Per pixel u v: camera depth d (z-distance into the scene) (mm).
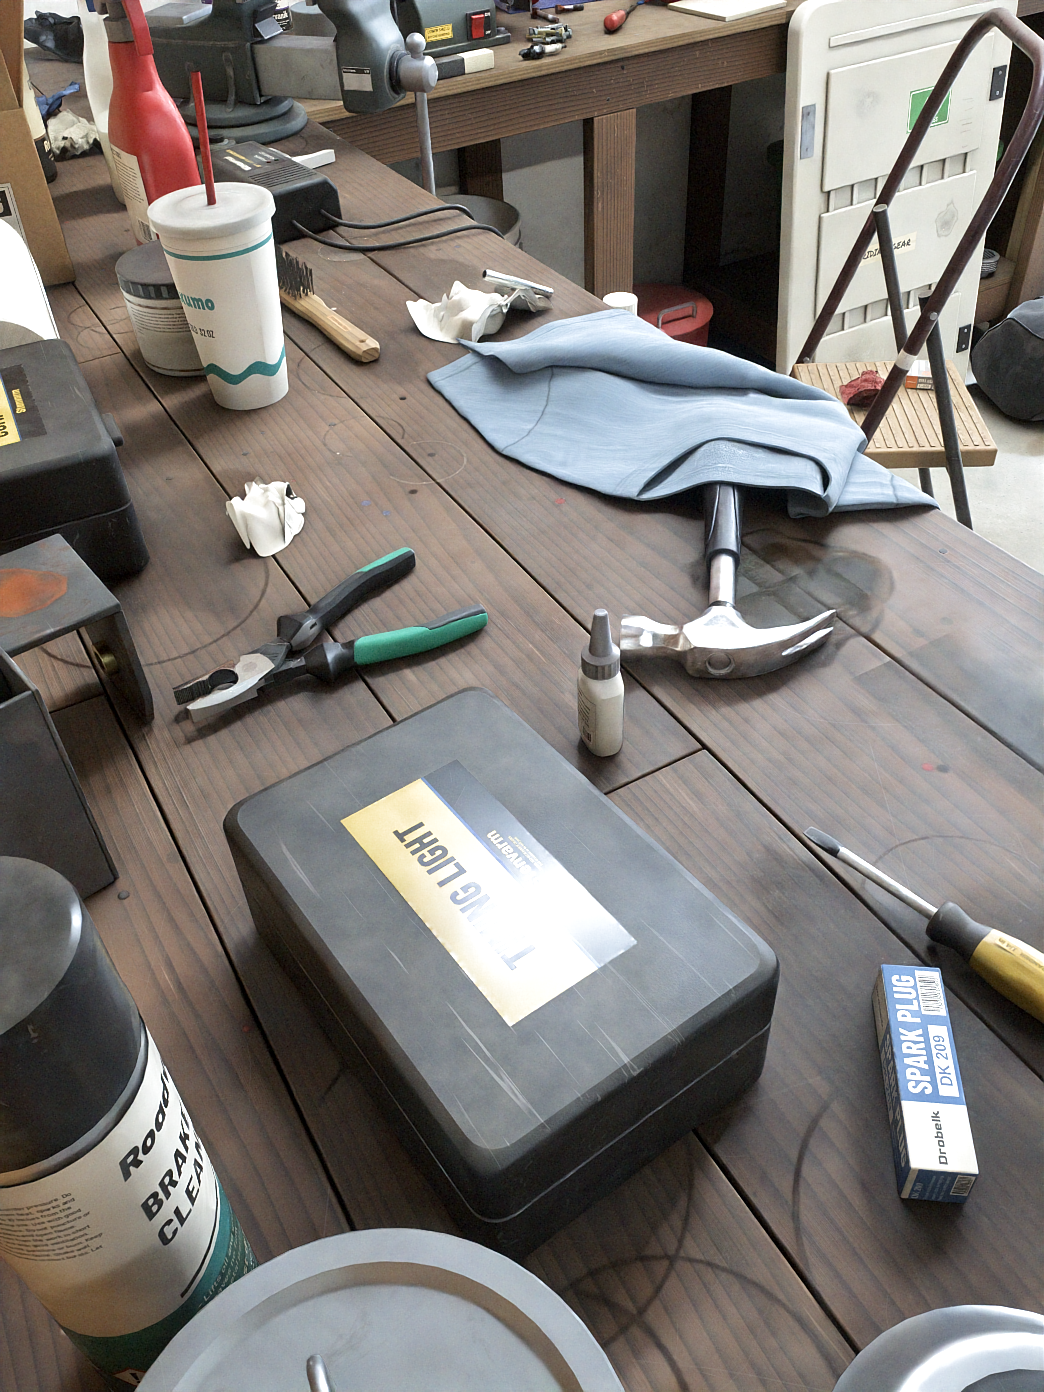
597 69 1969
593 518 845
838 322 2426
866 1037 523
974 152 2382
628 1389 423
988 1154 481
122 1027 314
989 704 679
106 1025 304
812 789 637
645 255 2915
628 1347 433
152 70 1135
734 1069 480
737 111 2809
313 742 685
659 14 2090
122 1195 331
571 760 663
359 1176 487
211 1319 312
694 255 2933
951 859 596
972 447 1735
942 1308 437
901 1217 464
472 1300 316
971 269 2539
